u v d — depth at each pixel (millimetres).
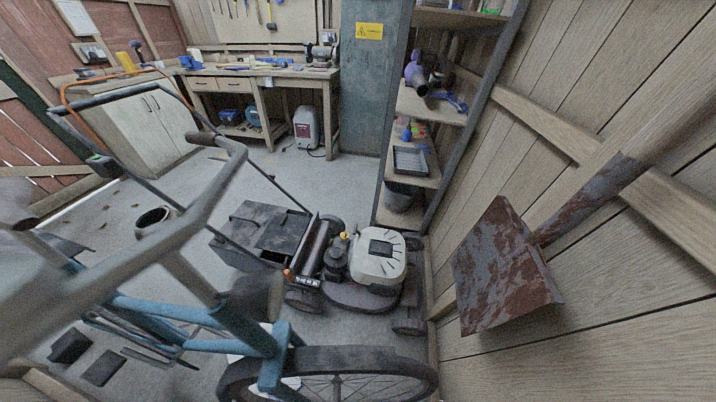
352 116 1927
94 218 1351
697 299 183
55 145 1257
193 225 168
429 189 1555
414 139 1498
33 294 67
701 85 144
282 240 958
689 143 206
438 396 711
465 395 564
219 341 445
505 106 583
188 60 1573
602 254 290
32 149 1149
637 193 230
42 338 72
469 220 805
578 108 370
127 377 717
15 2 951
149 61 1758
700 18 202
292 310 1004
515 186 547
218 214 1476
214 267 1147
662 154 178
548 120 405
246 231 996
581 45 372
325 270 946
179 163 1967
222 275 1114
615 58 303
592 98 341
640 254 241
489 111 758
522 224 365
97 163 487
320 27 1740
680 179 211
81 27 1231
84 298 87
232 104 2417
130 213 1417
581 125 360
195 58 1927
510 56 642
